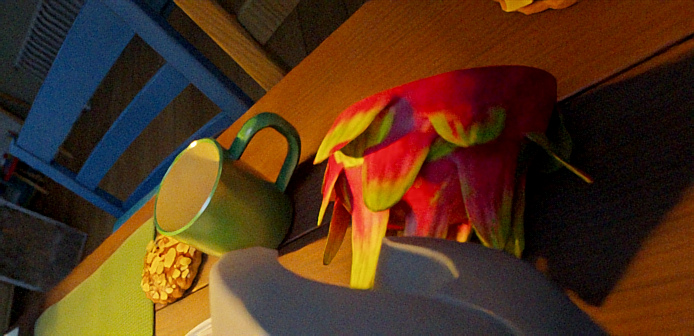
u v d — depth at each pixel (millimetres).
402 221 200
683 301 150
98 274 611
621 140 173
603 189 174
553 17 203
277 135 354
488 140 150
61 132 732
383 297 98
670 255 155
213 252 324
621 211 168
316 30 1305
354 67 300
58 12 2605
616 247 167
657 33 171
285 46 1418
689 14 164
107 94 2987
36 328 824
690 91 160
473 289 93
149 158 2142
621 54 179
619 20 182
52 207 3596
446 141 168
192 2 430
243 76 1589
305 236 304
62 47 590
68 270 2749
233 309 110
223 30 449
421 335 82
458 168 168
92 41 569
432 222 184
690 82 160
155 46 544
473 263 104
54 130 730
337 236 239
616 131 175
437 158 172
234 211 285
